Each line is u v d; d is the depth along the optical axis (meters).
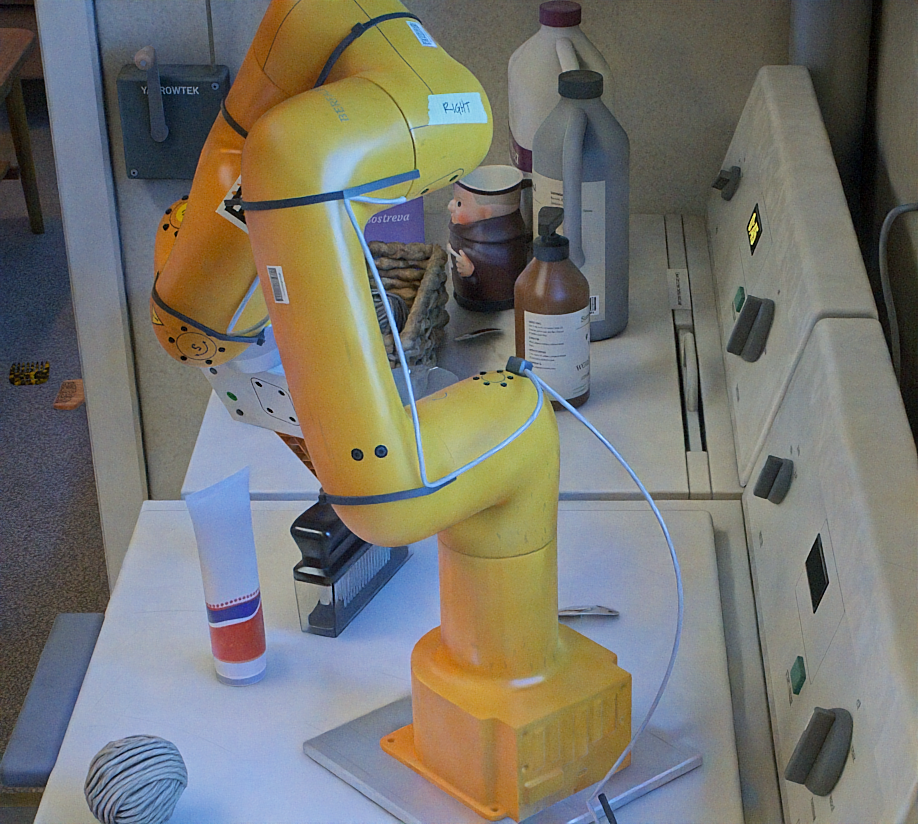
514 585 1.521
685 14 2.614
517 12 2.605
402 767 1.610
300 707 1.691
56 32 2.586
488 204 2.312
